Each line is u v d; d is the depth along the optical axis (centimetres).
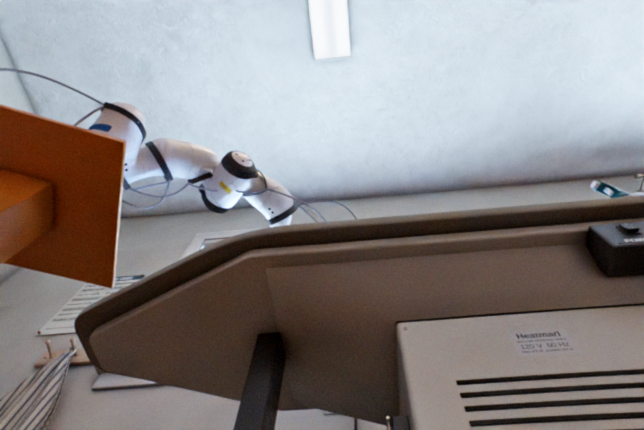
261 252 80.9
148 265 208.8
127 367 92.9
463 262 78.2
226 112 238.4
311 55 224.8
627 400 53.4
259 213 254.5
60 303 185.1
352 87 232.3
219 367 93.0
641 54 225.2
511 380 57.7
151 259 214.2
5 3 214.1
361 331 76.4
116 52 223.9
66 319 172.9
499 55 225.0
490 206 233.9
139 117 106.0
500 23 218.0
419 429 52.4
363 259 80.3
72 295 190.1
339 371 84.6
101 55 224.6
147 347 90.3
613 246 70.2
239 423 68.5
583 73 229.3
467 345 64.6
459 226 80.9
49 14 216.1
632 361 59.1
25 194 72.2
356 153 249.5
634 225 75.3
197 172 124.1
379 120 240.6
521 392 55.8
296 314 83.0
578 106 237.2
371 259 80.3
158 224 253.6
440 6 214.3
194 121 240.6
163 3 213.5
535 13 216.0
